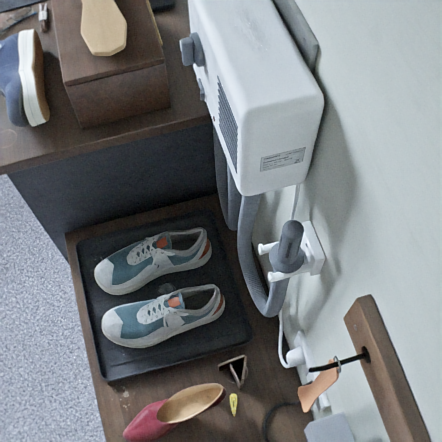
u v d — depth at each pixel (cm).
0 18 123.1
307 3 54.3
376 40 42.2
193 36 65.2
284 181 67.3
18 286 171.7
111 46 92.1
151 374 115.7
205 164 125.9
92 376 115.4
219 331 119.7
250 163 61.3
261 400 113.0
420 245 44.6
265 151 59.8
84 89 96.0
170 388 114.3
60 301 169.4
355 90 49.1
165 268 122.8
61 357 161.0
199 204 135.1
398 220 47.7
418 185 42.2
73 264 127.8
